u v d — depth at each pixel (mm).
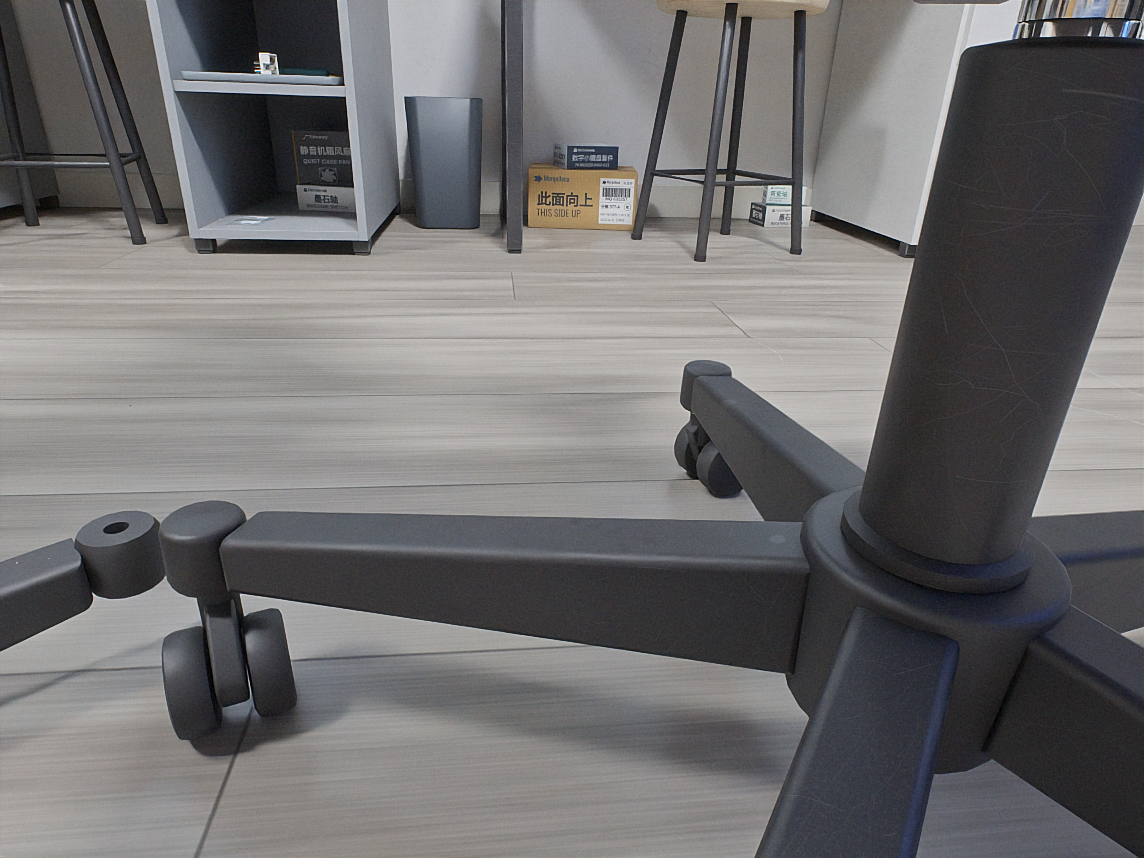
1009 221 185
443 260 1328
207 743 339
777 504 352
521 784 324
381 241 1475
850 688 201
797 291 1198
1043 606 219
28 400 692
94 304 994
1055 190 178
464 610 292
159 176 1739
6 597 327
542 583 277
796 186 1441
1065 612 223
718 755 342
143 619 415
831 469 323
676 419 701
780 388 787
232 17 1471
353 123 1236
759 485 378
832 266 1395
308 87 1211
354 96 1219
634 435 664
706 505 554
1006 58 176
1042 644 215
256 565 310
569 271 1279
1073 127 172
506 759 336
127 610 422
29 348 824
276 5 1609
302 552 301
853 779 179
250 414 679
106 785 317
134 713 353
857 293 1199
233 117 1467
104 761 328
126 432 636
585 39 1725
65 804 308
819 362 871
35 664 381
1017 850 303
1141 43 164
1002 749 231
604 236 1614
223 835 298
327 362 814
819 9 1306
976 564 223
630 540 273
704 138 1848
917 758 183
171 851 291
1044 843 306
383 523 309
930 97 1398
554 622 283
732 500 562
